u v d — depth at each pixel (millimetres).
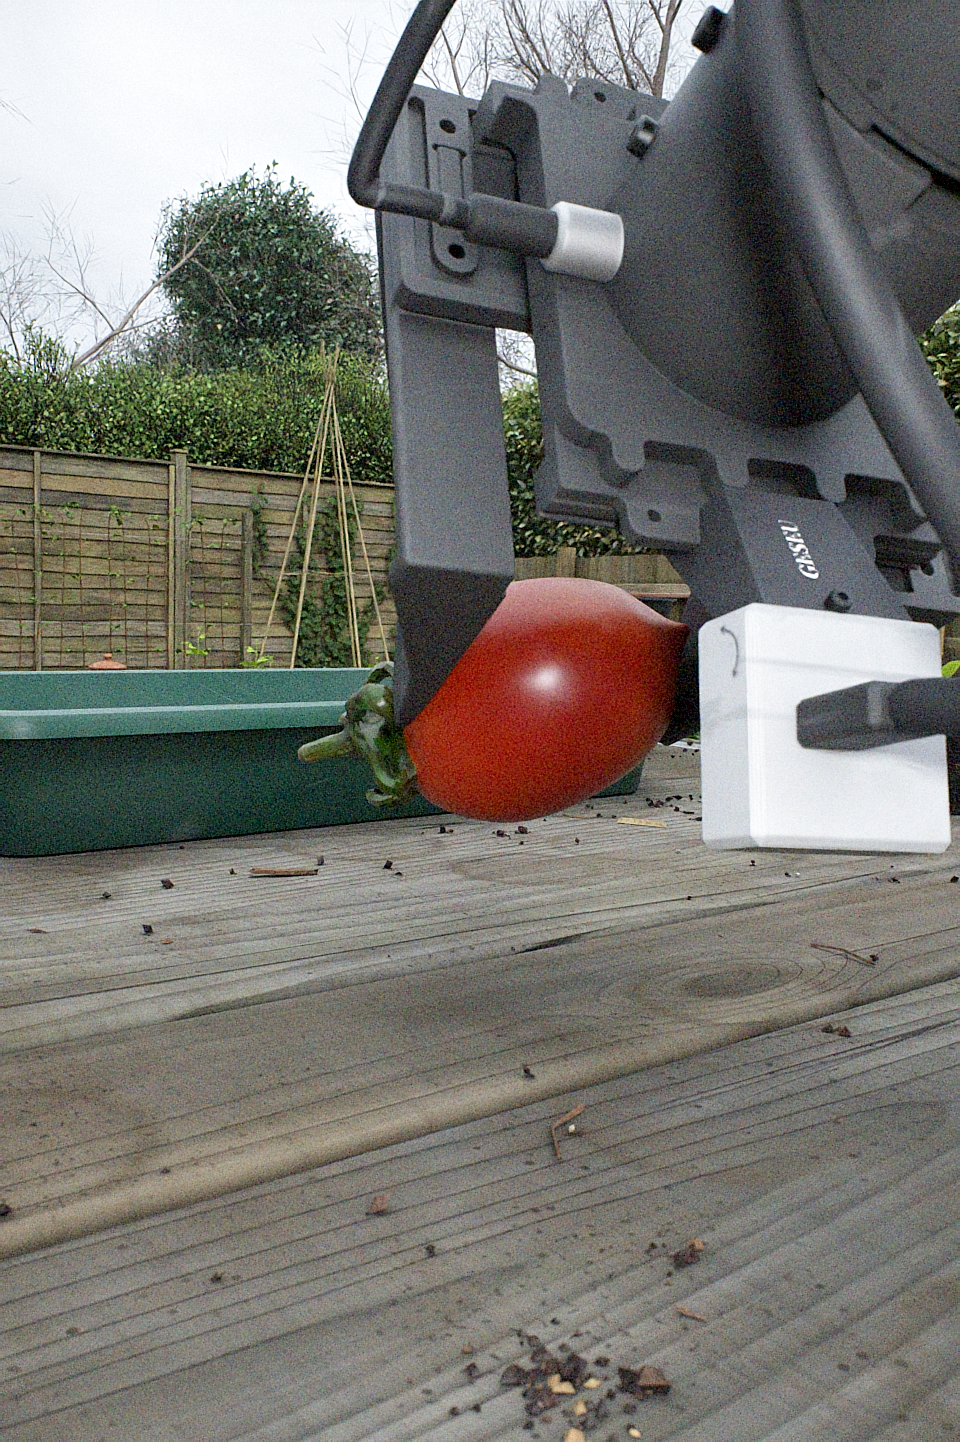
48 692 650
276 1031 271
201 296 18335
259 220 18354
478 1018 284
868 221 170
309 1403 145
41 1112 225
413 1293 169
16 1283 169
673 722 299
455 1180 203
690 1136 223
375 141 187
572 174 218
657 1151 216
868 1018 292
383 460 9892
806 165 133
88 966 315
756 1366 155
